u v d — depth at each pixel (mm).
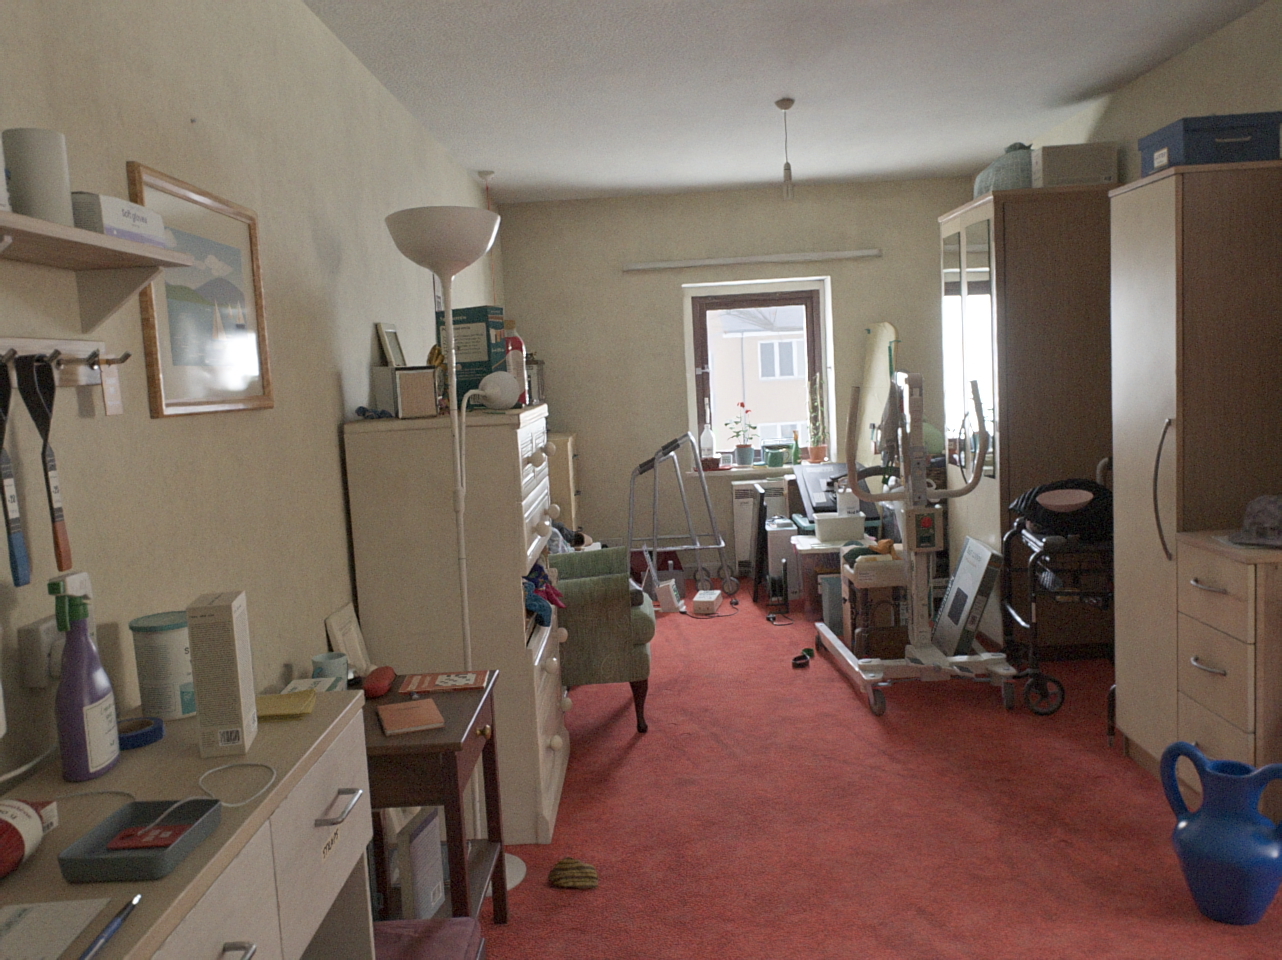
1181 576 3095
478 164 5411
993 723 3983
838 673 4709
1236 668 2824
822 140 5291
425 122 4452
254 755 1515
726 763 3734
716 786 3538
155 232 1673
